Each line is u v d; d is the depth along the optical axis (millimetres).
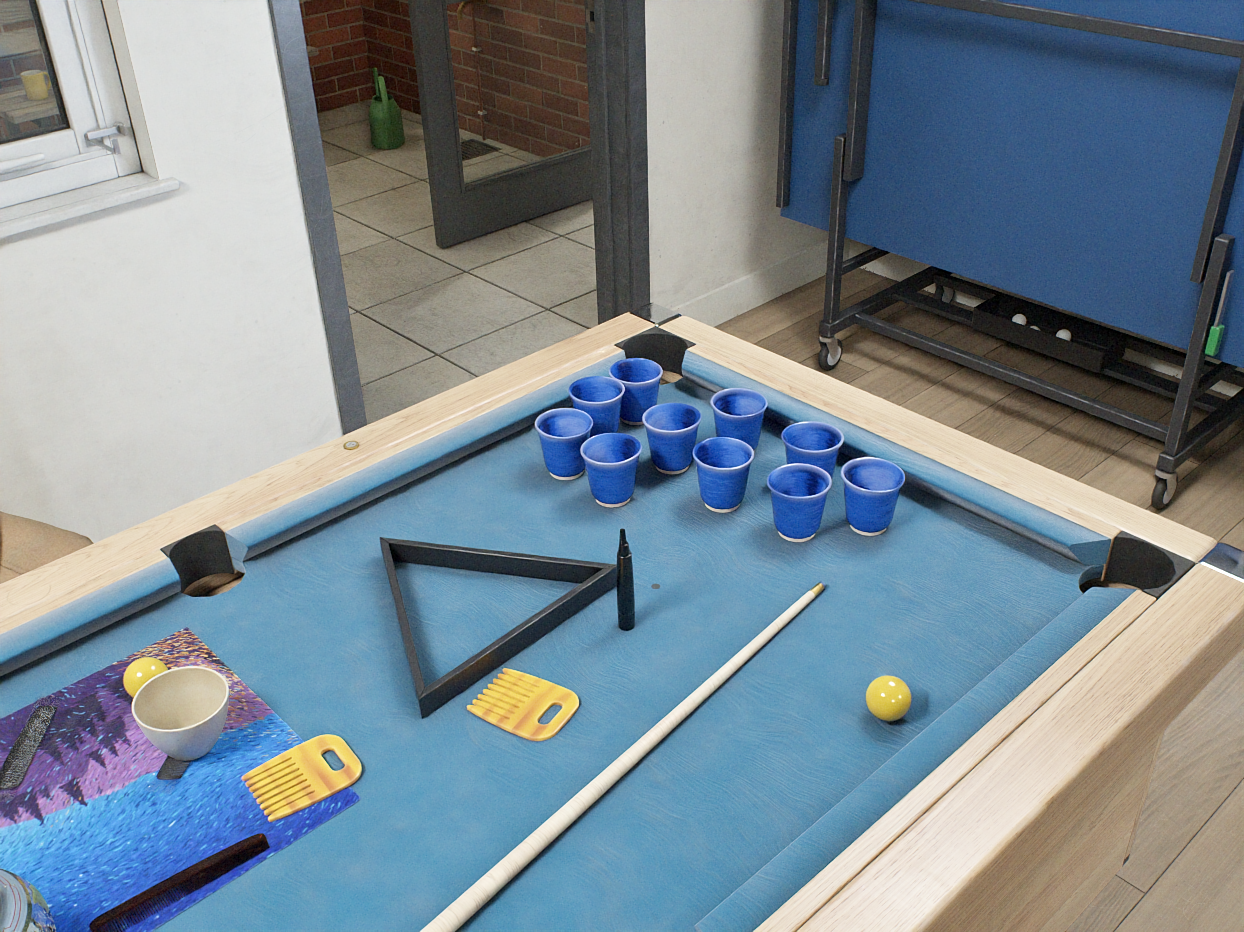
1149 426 3095
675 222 3691
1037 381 3298
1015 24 2895
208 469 2902
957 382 3632
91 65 2449
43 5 2357
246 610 1585
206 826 1285
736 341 2089
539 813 1289
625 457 1772
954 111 3104
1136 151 2800
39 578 1584
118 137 2538
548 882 1215
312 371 2999
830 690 1432
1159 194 2800
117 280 2577
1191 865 2161
